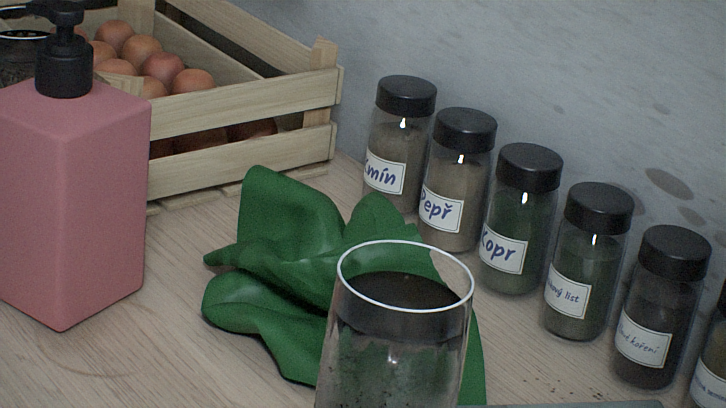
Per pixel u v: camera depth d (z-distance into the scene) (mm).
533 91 830
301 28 1020
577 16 786
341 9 974
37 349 707
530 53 825
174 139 941
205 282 799
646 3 740
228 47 1112
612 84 774
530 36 822
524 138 845
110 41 1074
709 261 739
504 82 850
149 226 855
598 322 781
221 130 920
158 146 886
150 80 980
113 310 755
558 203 832
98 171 702
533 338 787
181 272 806
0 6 1046
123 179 724
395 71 938
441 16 886
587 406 706
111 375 695
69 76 690
